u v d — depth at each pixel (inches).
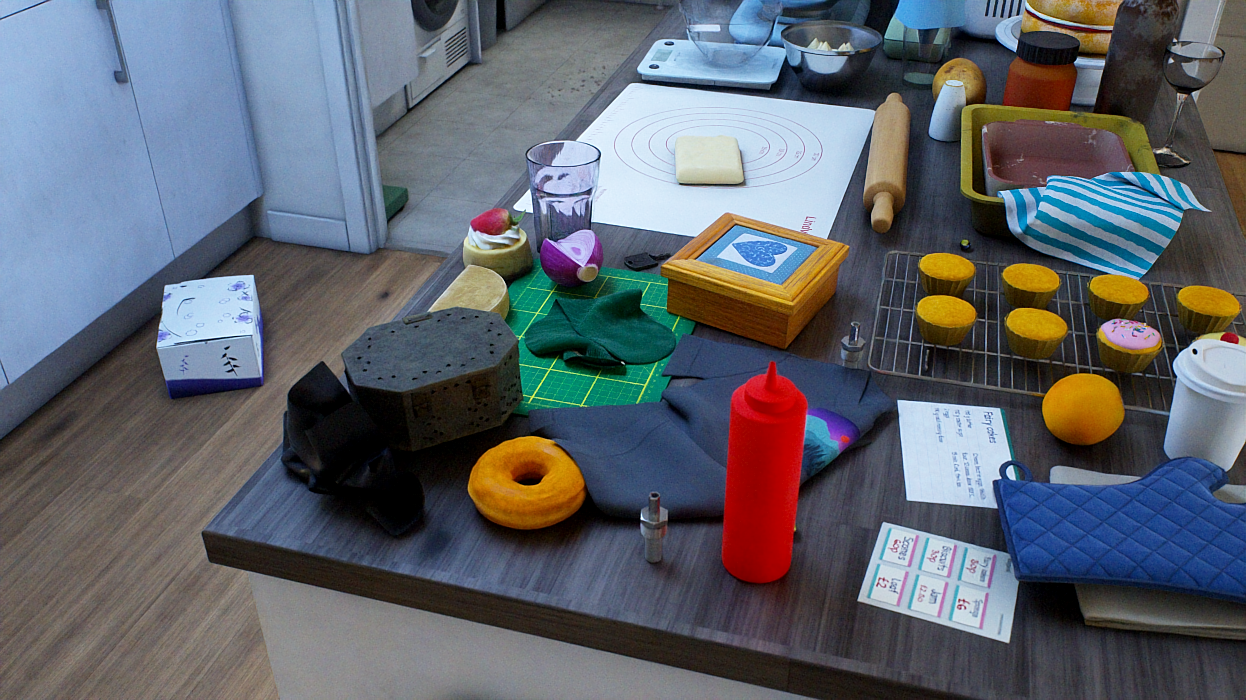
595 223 55.59
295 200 128.45
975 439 40.85
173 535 89.35
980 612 33.70
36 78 94.09
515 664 36.82
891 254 51.83
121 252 107.42
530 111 166.65
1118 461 39.82
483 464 37.49
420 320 41.31
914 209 56.89
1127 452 40.25
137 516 91.25
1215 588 32.62
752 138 64.59
